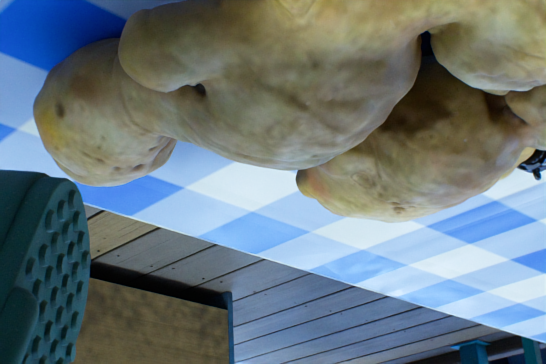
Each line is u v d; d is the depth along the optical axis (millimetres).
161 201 236
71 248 121
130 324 2341
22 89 181
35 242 107
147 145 156
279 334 3148
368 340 3295
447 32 133
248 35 126
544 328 381
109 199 233
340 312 2932
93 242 2240
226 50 127
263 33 126
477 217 258
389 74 131
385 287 315
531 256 294
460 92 154
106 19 160
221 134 138
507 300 340
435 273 304
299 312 2909
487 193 242
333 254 281
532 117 152
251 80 129
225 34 126
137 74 127
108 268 2420
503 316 360
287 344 3284
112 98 148
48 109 155
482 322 365
